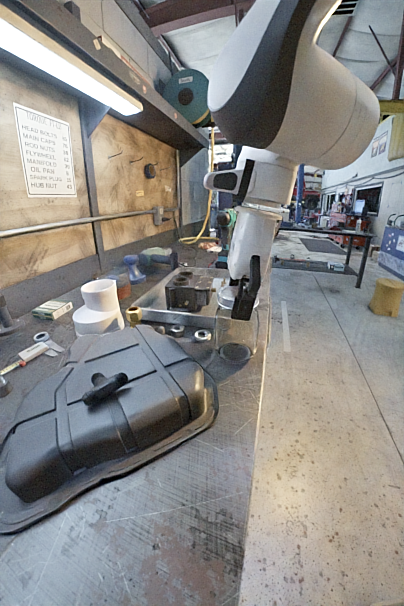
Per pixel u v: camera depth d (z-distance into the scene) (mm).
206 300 578
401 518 670
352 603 484
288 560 602
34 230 564
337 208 7918
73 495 182
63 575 129
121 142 906
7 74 414
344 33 3227
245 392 337
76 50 411
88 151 721
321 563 585
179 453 242
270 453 1005
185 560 146
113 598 121
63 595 119
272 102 130
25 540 146
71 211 714
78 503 181
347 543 627
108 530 162
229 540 159
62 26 334
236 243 312
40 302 627
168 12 2665
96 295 444
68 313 587
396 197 4640
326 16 96
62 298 689
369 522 677
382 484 799
